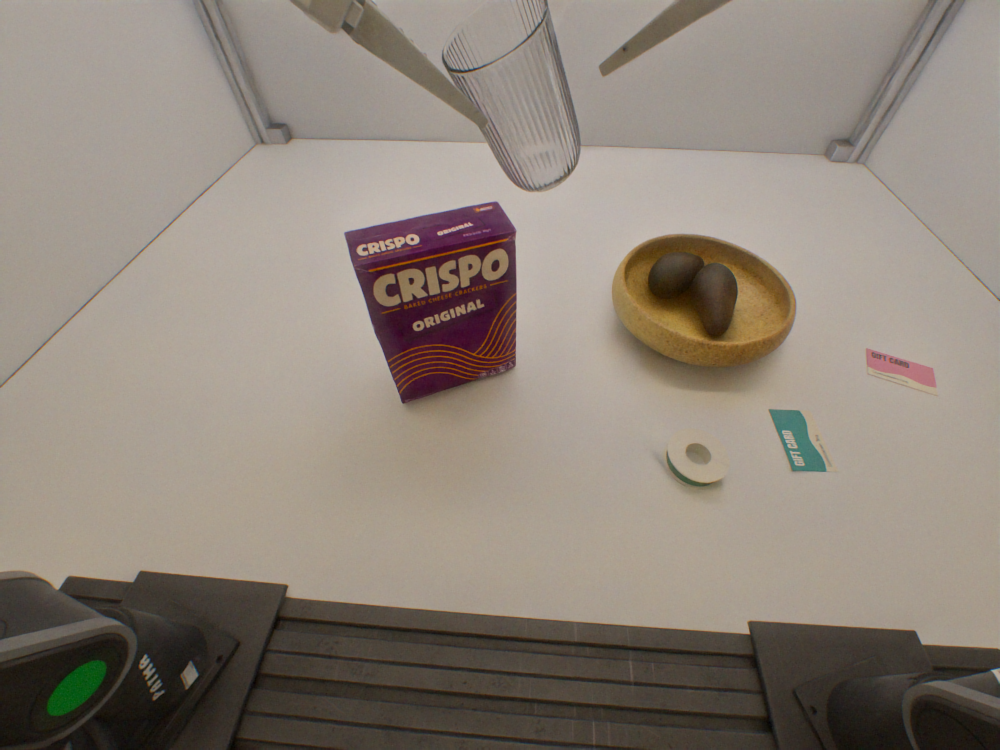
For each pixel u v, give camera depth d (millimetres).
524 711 313
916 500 451
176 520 438
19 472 472
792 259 728
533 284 684
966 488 459
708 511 445
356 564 412
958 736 194
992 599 388
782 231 784
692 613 384
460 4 827
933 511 443
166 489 460
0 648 180
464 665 326
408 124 1012
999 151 669
